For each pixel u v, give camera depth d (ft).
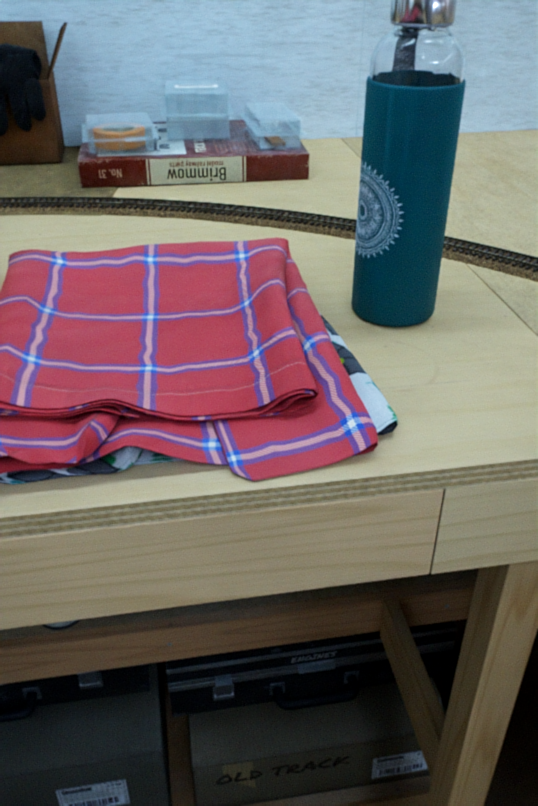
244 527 1.389
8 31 2.999
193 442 1.417
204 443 1.423
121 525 1.338
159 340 1.716
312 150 3.301
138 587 1.428
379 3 3.200
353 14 3.206
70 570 1.374
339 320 1.904
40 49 3.053
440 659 4.035
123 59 3.150
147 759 3.527
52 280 1.879
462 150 3.305
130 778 3.591
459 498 1.443
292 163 2.885
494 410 1.557
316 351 1.559
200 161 2.827
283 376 1.489
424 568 1.540
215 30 3.149
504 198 2.738
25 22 2.991
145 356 1.648
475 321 1.901
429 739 2.784
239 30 3.165
